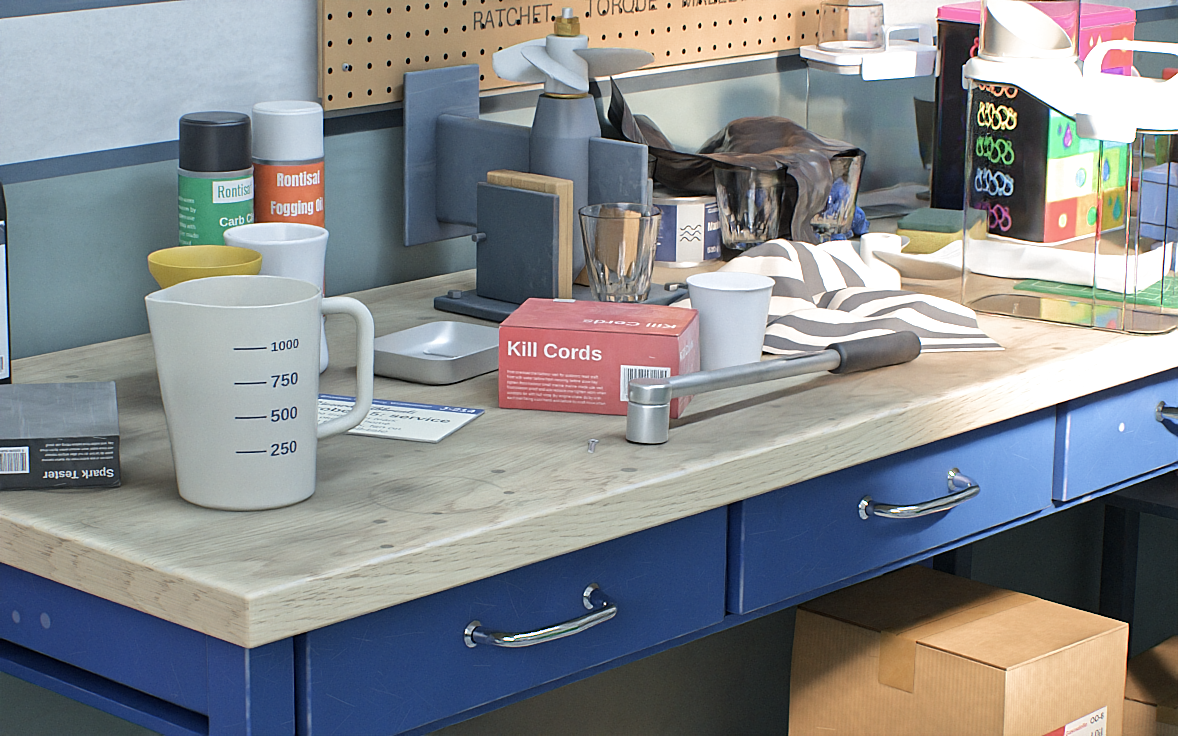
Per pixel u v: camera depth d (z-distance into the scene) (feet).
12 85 8.250
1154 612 13.512
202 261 7.905
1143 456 9.285
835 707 10.511
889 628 10.314
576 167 8.942
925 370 8.361
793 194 10.007
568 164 8.934
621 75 10.156
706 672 11.075
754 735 11.367
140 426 7.633
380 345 8.318
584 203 8.980
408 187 9.301
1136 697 11.636
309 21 9.046
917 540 8.420
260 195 8.710
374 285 9.445
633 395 7.507
